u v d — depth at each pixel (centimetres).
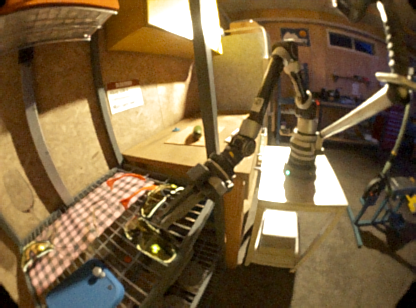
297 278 59.1
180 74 104.0
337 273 47.5
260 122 30.3
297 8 159.2
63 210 33.3
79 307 6.9
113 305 10.7
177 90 103.0
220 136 69.2
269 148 84.1
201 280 53.8
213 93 31.5
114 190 43.0
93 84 45.5
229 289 64.2
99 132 51.8
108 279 15.0
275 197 47.9
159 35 48.1
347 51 154.1
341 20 127.5
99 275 14.3
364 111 14.7
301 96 41.1
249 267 77.6
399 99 6.1
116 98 57.5
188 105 119.6
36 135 23.9
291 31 190.9
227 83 131.2
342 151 193.6
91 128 48.0
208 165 27.7
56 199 32.4
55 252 16.4
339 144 218.4
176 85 101.1
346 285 34.5
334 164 166.9
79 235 23.9
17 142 18.6
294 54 29.2
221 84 133.9
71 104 38.1
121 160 60.5
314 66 203.2
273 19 190.9
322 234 43.5
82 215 30.8
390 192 46.8
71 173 39.8
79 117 42.2
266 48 103.0
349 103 167.2
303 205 42.4
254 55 110.1
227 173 27.3
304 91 39.8
